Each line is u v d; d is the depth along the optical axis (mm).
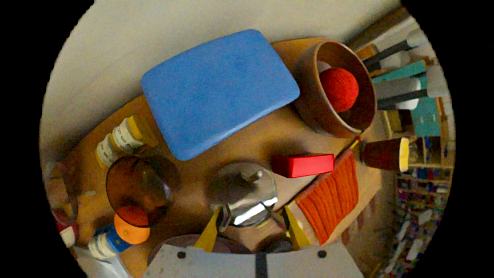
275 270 60
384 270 862
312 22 230
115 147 135
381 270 905
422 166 999
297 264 62
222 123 143
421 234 938
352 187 267
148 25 100
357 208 282
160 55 159
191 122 136
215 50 144
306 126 250
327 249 68
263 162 229
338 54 202
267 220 222
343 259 56
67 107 94
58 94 67
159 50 149
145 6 75
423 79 661
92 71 94
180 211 196
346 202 257
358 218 1293
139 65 150
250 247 218
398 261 1438
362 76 201
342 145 270
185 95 136
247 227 219
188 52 136
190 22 131
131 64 137
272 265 64
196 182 205
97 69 99
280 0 145
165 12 97
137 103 186
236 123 145
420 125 892
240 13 152
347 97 176
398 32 808
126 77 152
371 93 194
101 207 159
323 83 191
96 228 149
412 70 748
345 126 162
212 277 56
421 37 107
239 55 150
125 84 163
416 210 1154
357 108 228
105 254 109
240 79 149
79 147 152
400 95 256
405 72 845
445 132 566
